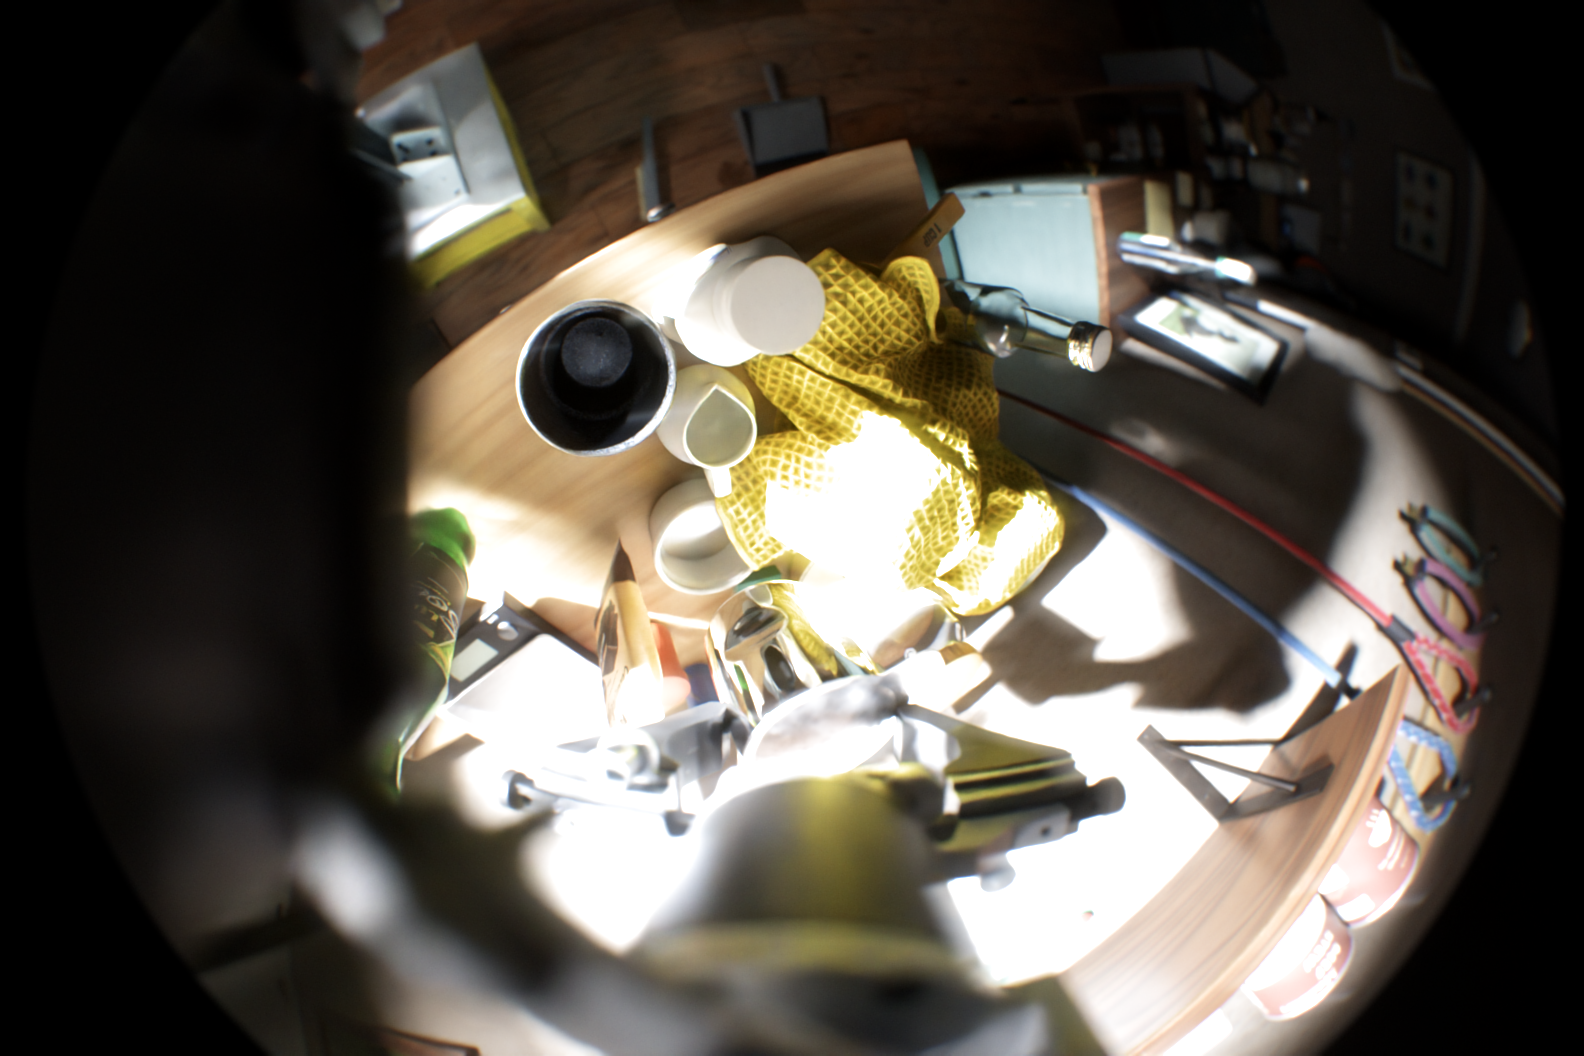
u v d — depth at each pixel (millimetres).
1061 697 339
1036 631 400
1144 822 216
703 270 203
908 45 816
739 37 682
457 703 301
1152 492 446
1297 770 117
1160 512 422
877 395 273
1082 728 307
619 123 727
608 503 316
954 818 84
